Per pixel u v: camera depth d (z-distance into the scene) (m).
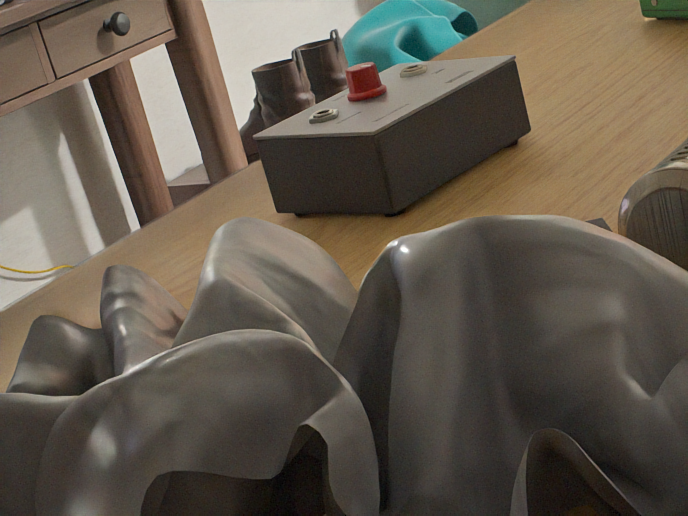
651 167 0.664
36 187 2.410
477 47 0.991
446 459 0.374
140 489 0.320
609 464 0.389
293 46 2.952
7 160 2.362
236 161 2.403
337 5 3.070
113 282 0.482
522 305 0.405
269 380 0.343
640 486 0.386
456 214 0.668
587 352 0.386
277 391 0.343
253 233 0.480
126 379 0.346
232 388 0.336
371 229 0.676
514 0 3.072
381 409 0.428
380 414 0.429
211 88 2.352
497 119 0.731
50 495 0.357
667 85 0.787
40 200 2.417
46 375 0.481
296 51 2.508
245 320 0.435
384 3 2.977
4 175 2.357
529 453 0.344
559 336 0.392
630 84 0.807
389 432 0.397
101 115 2.470
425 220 0.670
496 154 0.742
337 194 0.693
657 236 0.497
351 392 0.337
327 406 0.330
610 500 0.354
